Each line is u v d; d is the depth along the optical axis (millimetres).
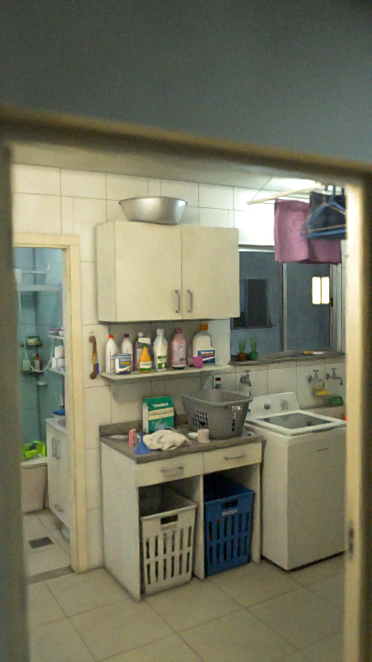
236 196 4077
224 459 3447
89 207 3507
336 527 3708
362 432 1668
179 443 3300
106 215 3569
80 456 3533
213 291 3627
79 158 3179
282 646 2781
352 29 1470
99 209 3542
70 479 3573
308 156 1437
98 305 3536
